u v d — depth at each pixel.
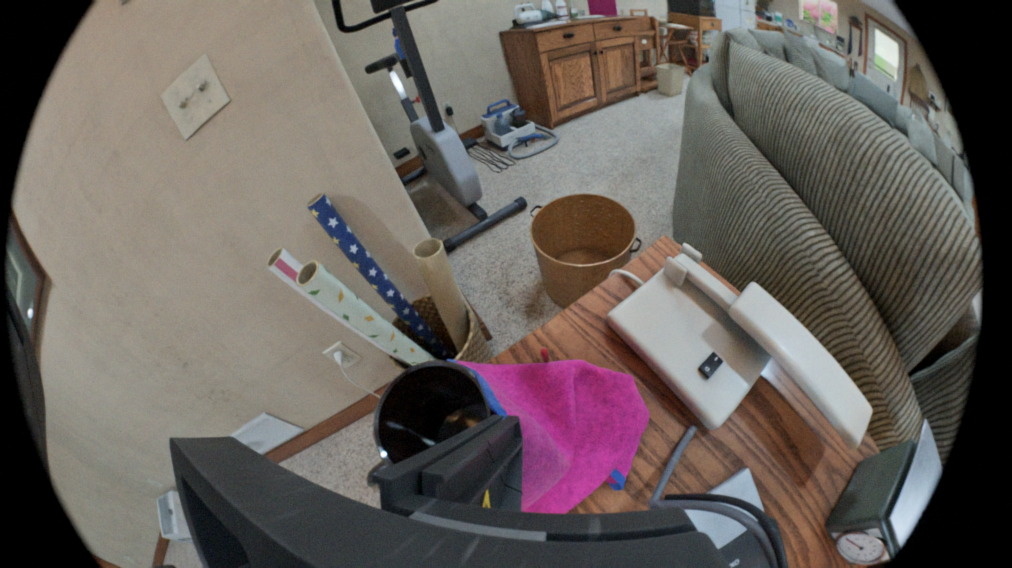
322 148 0.469
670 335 0.237
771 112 0.347
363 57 1.464
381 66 1.269
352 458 0.932
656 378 0.238
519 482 0.093
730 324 0.223
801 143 0.289
